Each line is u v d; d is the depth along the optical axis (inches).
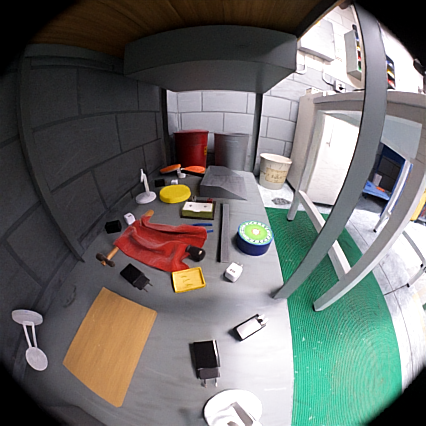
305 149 36.10
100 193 19.24
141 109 24.68
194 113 44.26
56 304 8.35
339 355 9.11
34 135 6.13
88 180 16.26
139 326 8.82
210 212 20.64
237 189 29.32
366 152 3.74
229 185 30.75
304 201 24.50
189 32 6.91
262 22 5.69
